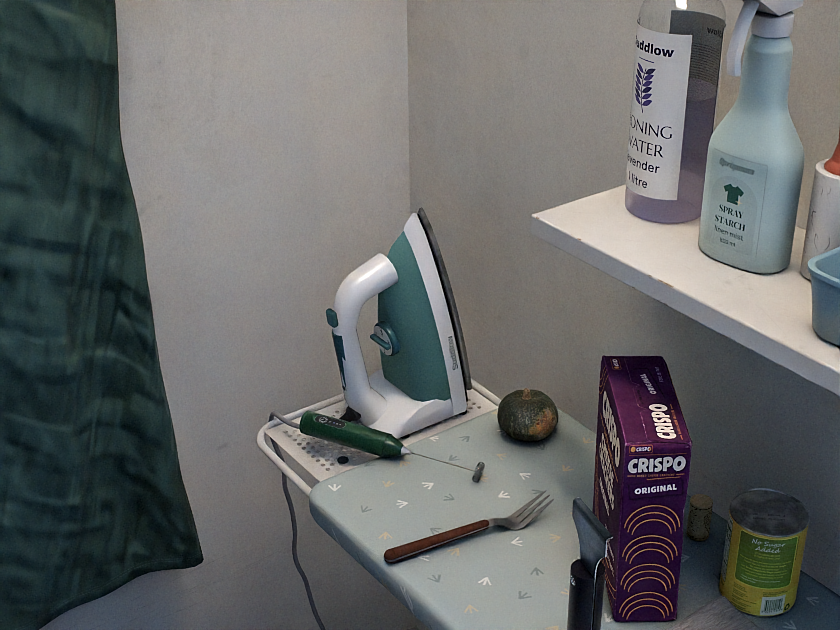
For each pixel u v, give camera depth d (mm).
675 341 1434
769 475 1373
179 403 1708
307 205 1704
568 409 1639
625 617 1258
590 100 1434
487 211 1659
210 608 1888
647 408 1210
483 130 1615
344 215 1748
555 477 1475
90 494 1589
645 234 1225
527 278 1630
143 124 1517
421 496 1446
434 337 1558
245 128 1601
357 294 1497
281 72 1600
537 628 1257
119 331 1517
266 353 1762
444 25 1618
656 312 1446
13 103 1320
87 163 1388
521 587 1309
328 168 1701
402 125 1746
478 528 1374
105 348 1525
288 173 1666
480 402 1657
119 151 1427
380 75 1692
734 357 1365
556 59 1461
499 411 1538
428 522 1404
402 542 1375
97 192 1421
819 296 1025
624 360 1289
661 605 1251
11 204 1352
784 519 1240
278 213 1682
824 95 1171
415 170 1771
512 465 1497
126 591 1781
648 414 1201
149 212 1568
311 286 1762
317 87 1641
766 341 1057
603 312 1524
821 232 1107
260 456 1829
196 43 1516
